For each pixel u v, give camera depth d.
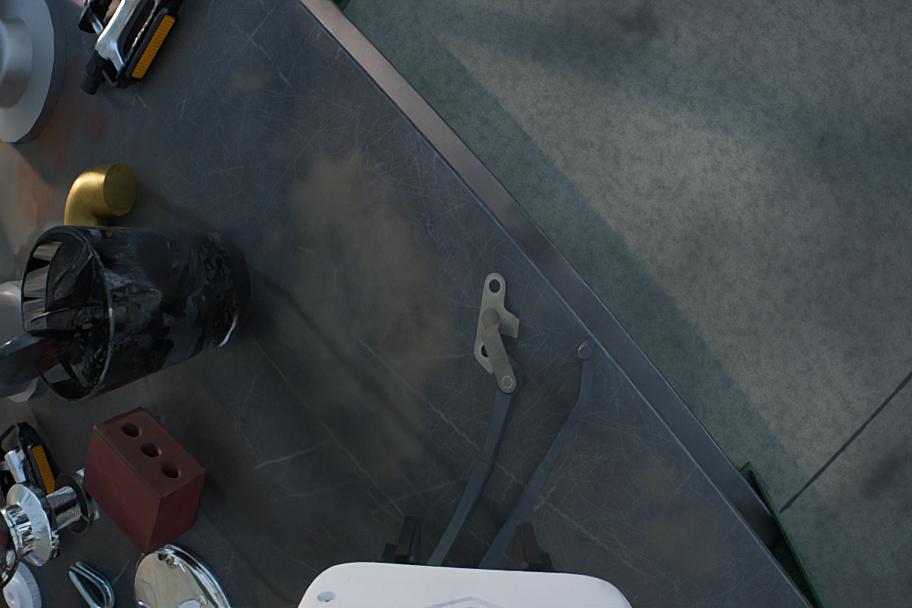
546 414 0.333
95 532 0.461
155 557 0.426
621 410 0.321
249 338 0.386
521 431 0.339
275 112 0.363
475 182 1.018
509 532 0.326
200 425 0.408
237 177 0.376
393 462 0.365
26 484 0.375
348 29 1.055
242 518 0.406
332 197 0.358
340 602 0.153
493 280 0.334
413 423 0.358
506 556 0.350
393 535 0.371
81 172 0.421
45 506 0.372
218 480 0.409
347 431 0.372
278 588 0.404
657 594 0.325
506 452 0.343
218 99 0.375
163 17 0.363
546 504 0.339
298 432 0.383
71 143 0.422
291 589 0.401
